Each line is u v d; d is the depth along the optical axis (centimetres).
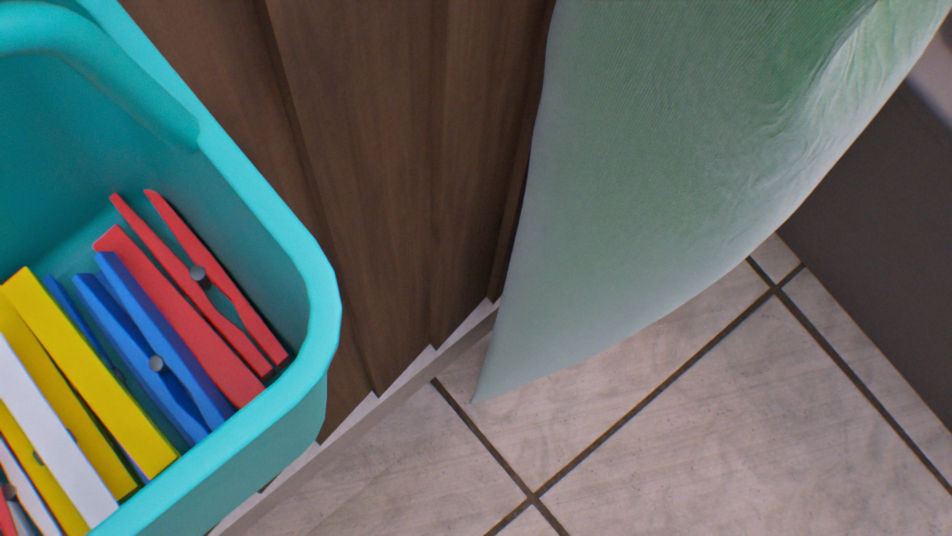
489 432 169.3
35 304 34.0
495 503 167.1
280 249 24.5
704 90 59.5
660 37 60.2
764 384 171.8
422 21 63.5
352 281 94.4
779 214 72.7
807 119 55.6
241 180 24.4
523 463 168.4
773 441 170.0
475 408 170.0
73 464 32.8
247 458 27.5
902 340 164.2
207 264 35.9
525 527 166.6
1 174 31.1
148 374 34.1
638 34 61.7
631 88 66.1
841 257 163.4
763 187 65.1
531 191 90.2
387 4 57.6
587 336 109.2
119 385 33.2
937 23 58.3
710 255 77.9
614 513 167.2
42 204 33.9
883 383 172.3
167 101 22.5
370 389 153.0
